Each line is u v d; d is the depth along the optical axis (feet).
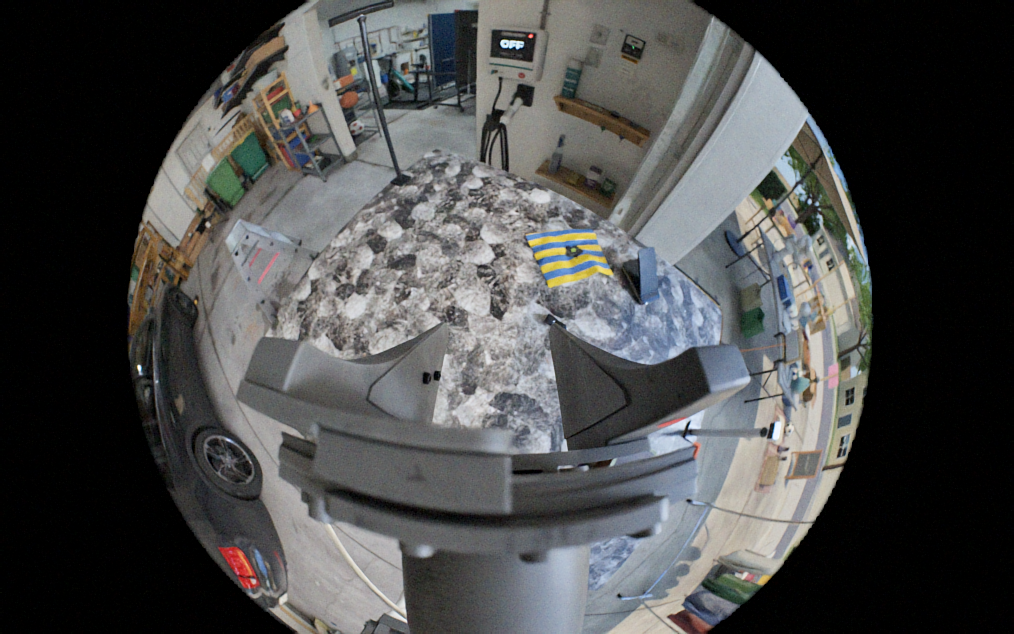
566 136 3.179
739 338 5.265
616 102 2.132
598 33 1.095
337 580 2.265
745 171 0.970
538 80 2.267
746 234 5.819
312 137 4.883
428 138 7.163
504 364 1.825
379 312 1.895
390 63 5.961
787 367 2.452
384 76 10.195
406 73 11.534
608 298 2.064
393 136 7.289
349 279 1.979
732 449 4.051
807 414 4.099
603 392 0.240
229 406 3.506
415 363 0.312
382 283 1.982
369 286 1.966
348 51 5.377
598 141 2.955
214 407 3.289
